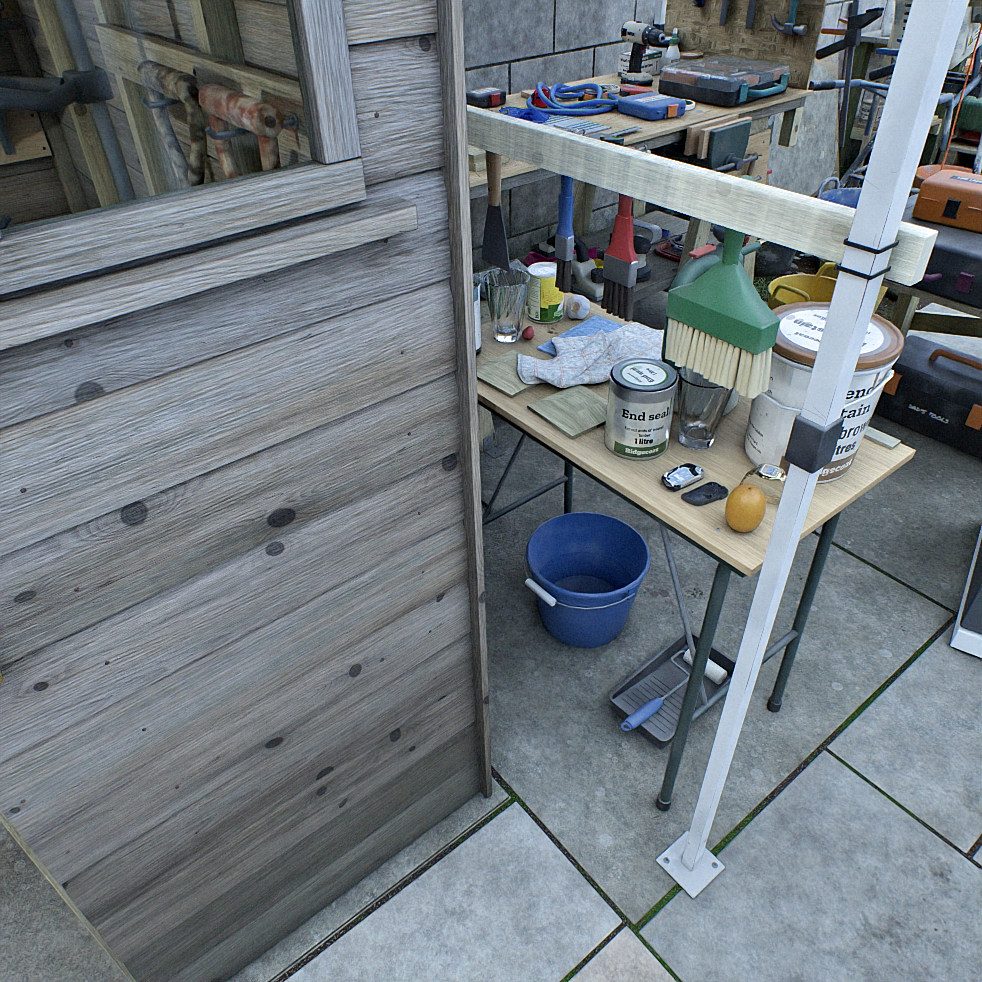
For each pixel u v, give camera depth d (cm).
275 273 73.5
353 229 73.1
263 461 83.5
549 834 148.7
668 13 288.3
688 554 208.2
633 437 118.9
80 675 81.4
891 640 183.3
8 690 76.9
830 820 149.1
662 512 111.7
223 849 111.4
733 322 91.0
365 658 110.5
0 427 64.6
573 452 123.7
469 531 109.9
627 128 222.5
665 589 198.3
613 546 190.1
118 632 81.9
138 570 79.7
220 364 74.9
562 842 147.1
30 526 70.3
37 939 135.3
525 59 296.1
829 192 352.9
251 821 112.0
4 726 78.6
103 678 83.5
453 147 77.3
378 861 141.6
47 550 72.9
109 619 81.0
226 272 67.4
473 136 110.4
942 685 173.0
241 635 93.2
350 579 101.3
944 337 300.1
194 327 71.0
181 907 111.3
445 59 72.9
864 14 237.4
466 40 276.5
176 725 93.6
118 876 99.9
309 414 83.9
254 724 102.3
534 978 129.1
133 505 76.4
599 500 227.2
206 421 76.4
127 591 80.1
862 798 152.5
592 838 147.5
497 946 133.1
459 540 111.0
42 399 65.7
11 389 63.8
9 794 83.0
